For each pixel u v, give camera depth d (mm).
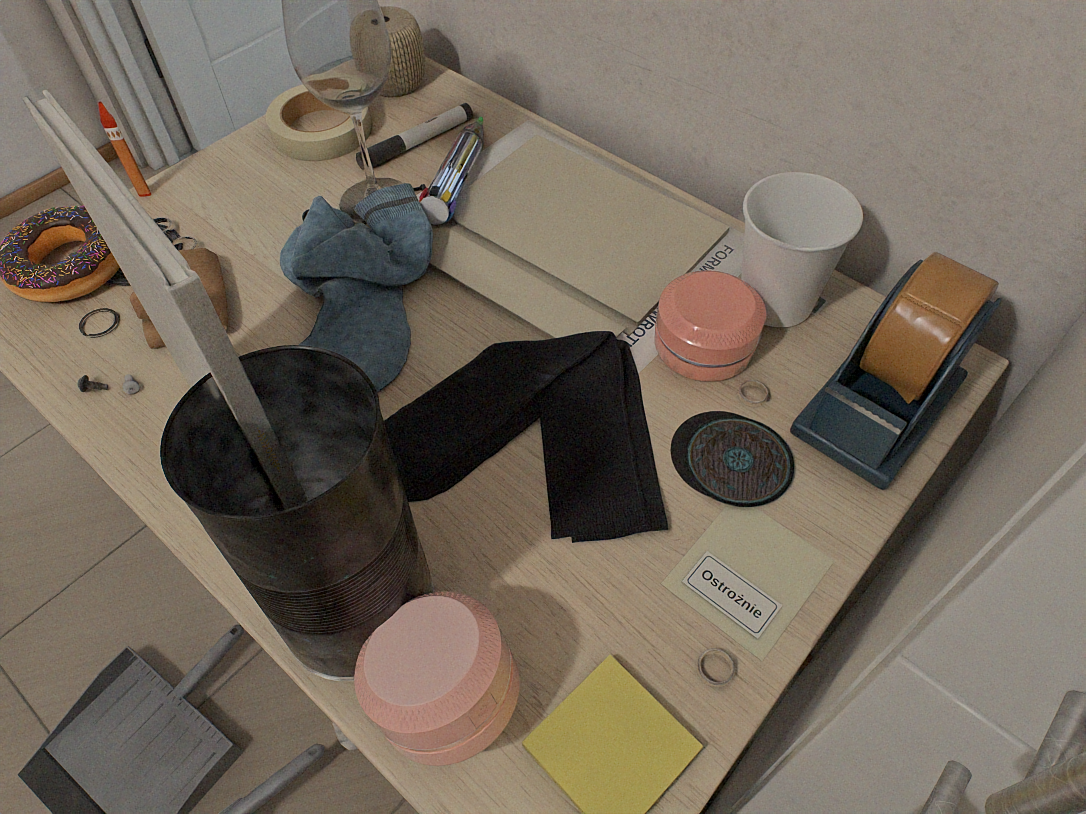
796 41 637
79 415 632
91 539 1408
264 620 533
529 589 545
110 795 1162
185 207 777
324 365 417
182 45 1844
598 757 473
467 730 432
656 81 755
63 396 643
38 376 655
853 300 701
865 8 585
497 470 600
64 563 1382
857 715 357
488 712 439
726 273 652
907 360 557
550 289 698
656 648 521
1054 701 260
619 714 488
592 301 699
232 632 1253
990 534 271
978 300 538
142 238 378
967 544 314
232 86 1997
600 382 637
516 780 474
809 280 628
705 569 551
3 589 1354
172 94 1920
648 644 522
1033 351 665
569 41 798
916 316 547
